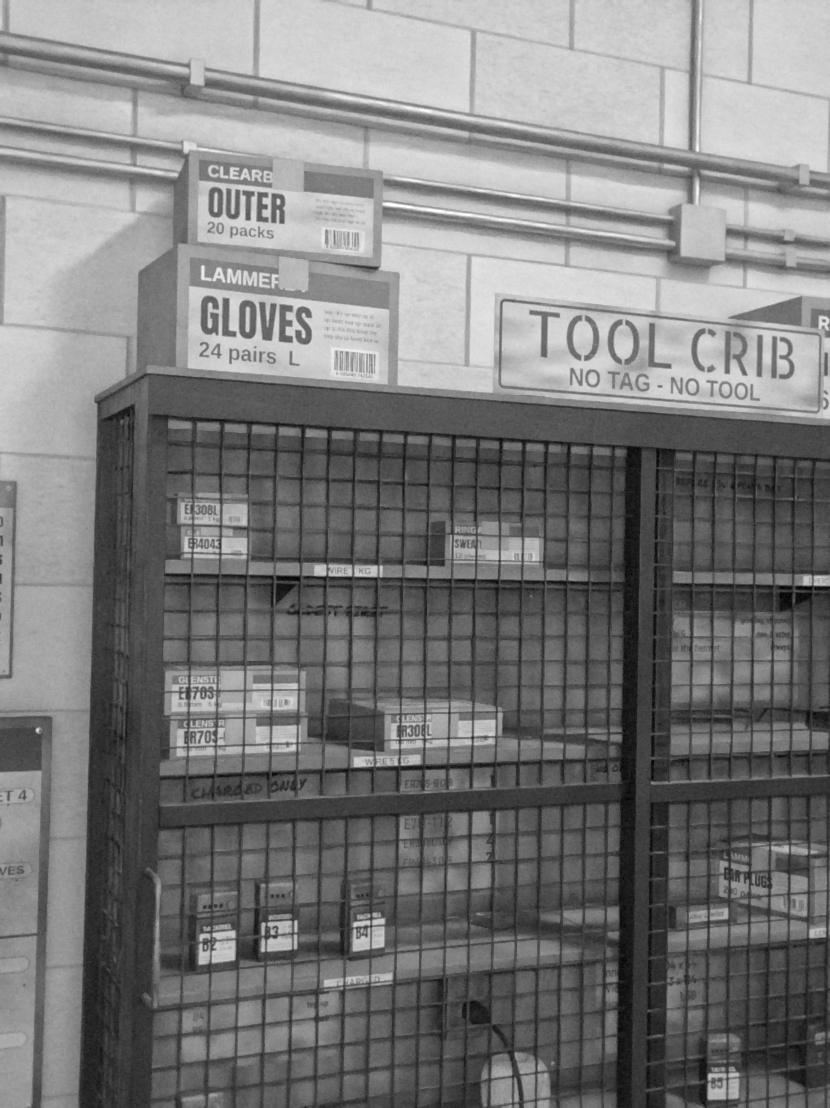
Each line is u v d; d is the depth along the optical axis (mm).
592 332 2126
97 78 2215
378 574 2029
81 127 2204
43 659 2175
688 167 2616
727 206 2709
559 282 2556
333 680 2359
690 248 2618
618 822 2588
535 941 2276
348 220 2112
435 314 2453
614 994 2581
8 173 2158
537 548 2259
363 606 2382
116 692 2210
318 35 2367
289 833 2326
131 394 1954
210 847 2271
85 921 2173
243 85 2250
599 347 2131
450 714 2075
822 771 2782
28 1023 2133
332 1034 2355
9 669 2149
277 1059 2315
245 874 2295
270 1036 2310
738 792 2243
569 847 2545
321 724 2350
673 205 2658
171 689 1987
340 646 2365
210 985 1924
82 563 2200
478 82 2490
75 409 2197
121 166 2202
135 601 1896
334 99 2313
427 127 2450
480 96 2491
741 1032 2697
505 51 2512
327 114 2373
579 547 2557
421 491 2428
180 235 2129
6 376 2154
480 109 2491
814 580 2418
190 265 2004
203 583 2268
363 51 2400
